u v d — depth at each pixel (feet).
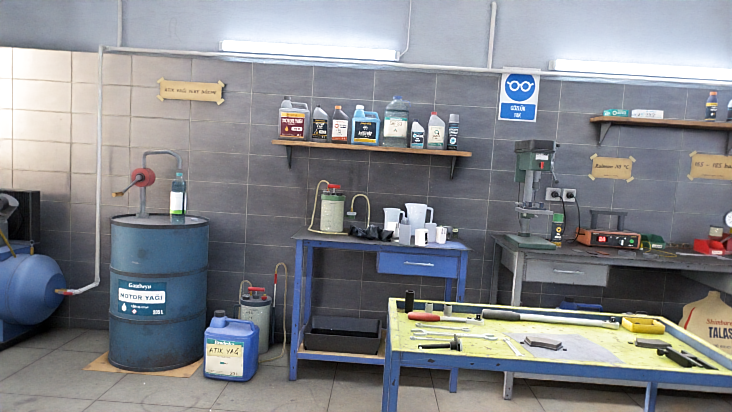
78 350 10.863
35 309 10.598
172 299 10.063
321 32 11.393
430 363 4.462
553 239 10.233
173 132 11.664
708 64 11.183
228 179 11.720
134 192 11.820
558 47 11.254
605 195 11.472
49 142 11.780
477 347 4.942
